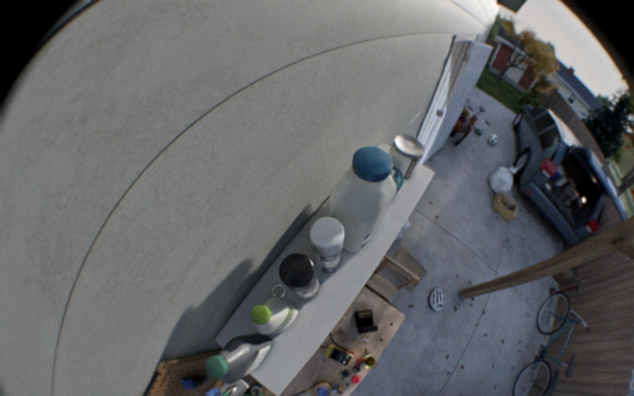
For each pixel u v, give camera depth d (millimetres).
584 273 1520
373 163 333
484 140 3072
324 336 502
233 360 306
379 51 295
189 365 394
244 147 242
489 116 3463
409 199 623
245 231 373
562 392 1005
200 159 196
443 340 1997
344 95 333
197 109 146
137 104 90
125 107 81
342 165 558
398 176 550
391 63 362
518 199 2616
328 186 585
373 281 2172
